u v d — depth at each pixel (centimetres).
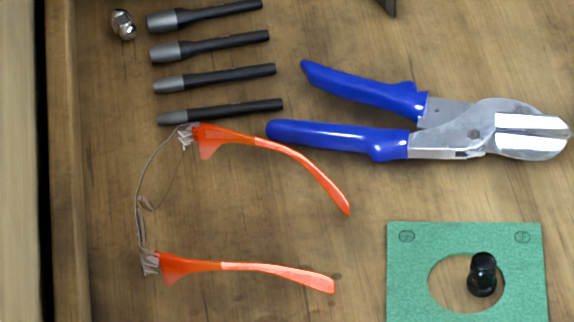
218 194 112.0
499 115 110.2
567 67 119.9
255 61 122.6
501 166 112.4
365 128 112.5
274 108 117.6
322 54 122.7
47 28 118.1
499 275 104.8
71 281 98.9
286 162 114.0
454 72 120.2
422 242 106.9
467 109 113.6
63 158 107.3
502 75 119.7
